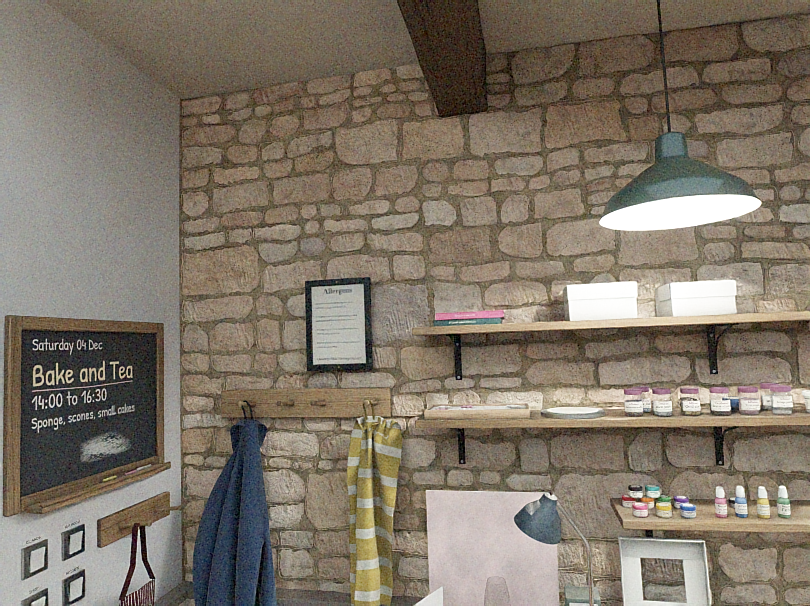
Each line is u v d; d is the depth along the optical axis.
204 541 1.971
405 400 2.043
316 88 2.208
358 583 1.842
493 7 1.779
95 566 1.748
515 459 1.953
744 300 1.826
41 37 1.639
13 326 1.484
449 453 2.001
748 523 1.551
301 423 2.133
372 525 1.887
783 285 1.804
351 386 2.097
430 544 1.837
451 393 2.014
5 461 1.448
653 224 1.466
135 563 1.790
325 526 2.086
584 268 1.948
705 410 1.749
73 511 1.676
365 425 1.975
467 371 2.007
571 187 1.973
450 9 1.411
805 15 1.844
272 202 2.222
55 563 1.599
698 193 1.134
